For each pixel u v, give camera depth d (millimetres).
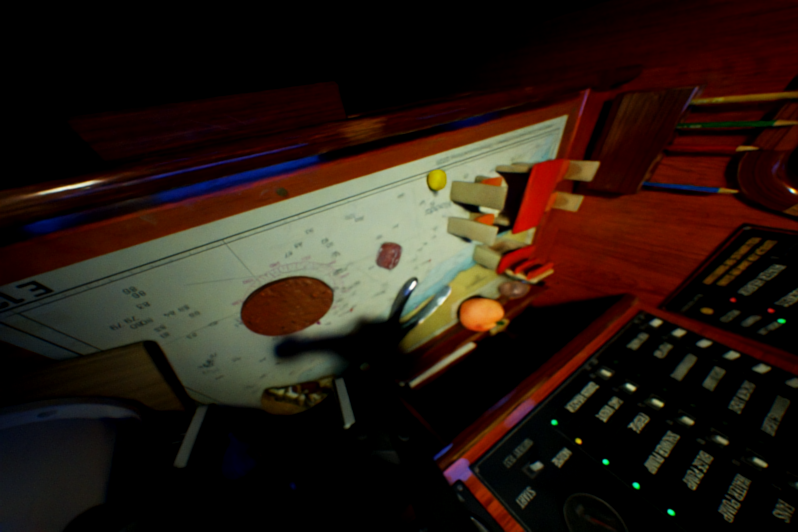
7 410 169
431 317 459
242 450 313
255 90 784
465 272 434
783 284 352
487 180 272
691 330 452
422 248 335
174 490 98
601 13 334
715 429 335
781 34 256
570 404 374
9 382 166
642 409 361
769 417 340
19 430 171
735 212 348
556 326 727
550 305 697
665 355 418
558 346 741
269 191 196
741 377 382
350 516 87
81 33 572
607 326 465
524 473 318
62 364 179
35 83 576
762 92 282
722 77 295
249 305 231
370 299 336
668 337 442
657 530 272
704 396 367
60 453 169
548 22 376
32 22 535
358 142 189
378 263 281
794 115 270
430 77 568
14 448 162
